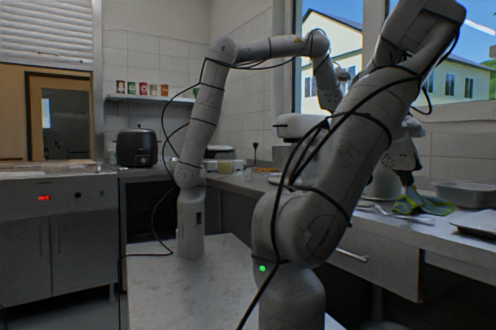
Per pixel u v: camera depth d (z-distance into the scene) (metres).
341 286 1.366
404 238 0.723
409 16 0.470
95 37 2.450
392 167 0.880
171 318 0.648
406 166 0.839
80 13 2.403
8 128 4.063
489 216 0.750
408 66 0.426
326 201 0.355
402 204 0.919
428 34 0.468
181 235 0.976
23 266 1.688
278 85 2.212
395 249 0.767
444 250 0.647
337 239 0.365
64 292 1.800
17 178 1.651
